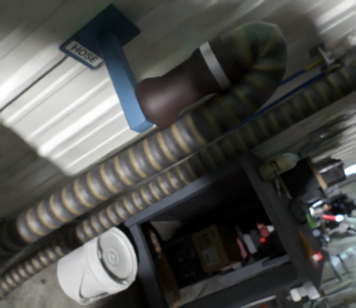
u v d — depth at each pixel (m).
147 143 0.582
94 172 0.616
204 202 2.608
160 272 2.094
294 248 1.408
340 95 0.801
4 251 0.688
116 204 0.999
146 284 1.774
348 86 0.787
